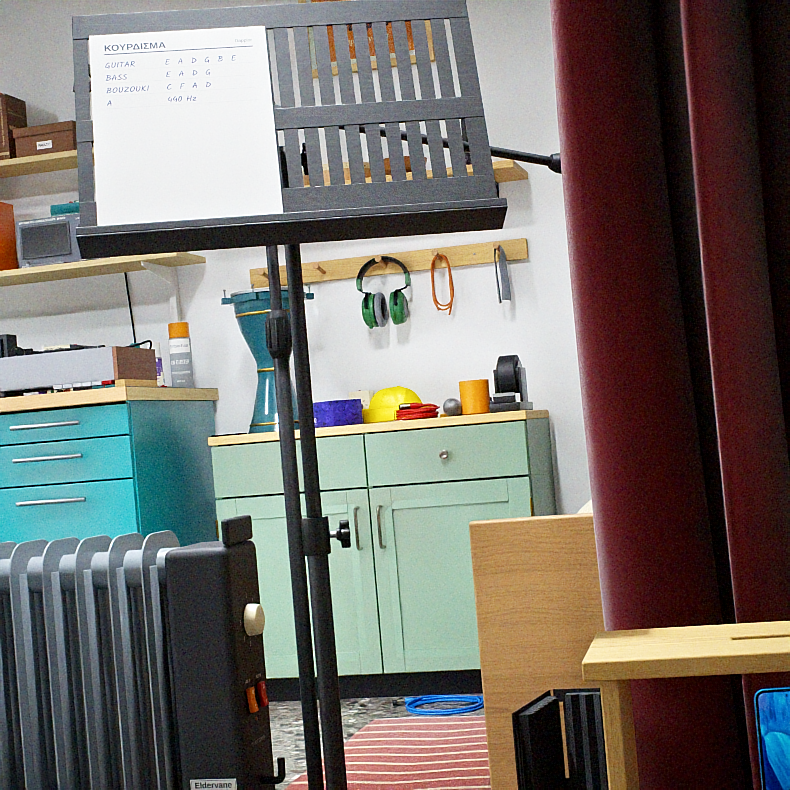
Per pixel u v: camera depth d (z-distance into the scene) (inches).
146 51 73.39
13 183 194.71
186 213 70.04
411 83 73.69
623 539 77.57
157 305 189.93
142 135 71.54
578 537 100.25
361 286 181.32
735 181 75.85
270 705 169.35
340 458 167.25
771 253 83.01
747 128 78.14
